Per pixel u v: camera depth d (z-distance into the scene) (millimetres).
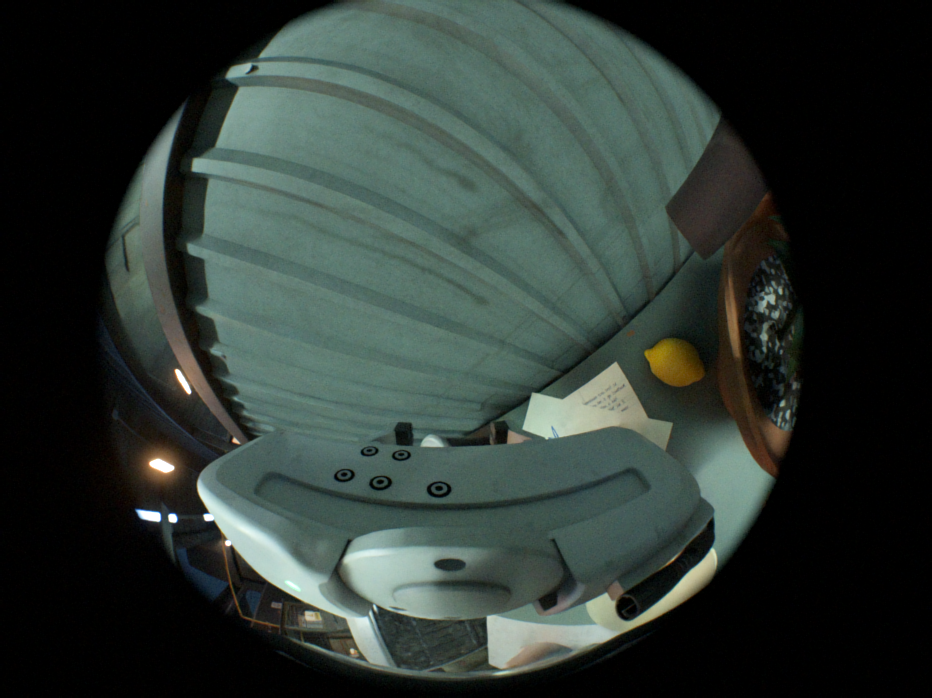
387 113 87
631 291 272
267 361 240
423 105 82
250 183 86
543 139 113
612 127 90
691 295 134
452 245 172
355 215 135
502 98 86
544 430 269
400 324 246
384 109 83
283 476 53
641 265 228
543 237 188
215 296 146
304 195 111
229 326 182
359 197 127
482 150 113
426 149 116
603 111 79
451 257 180
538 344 330
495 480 63
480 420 554
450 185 141
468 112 95
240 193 91
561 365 407
